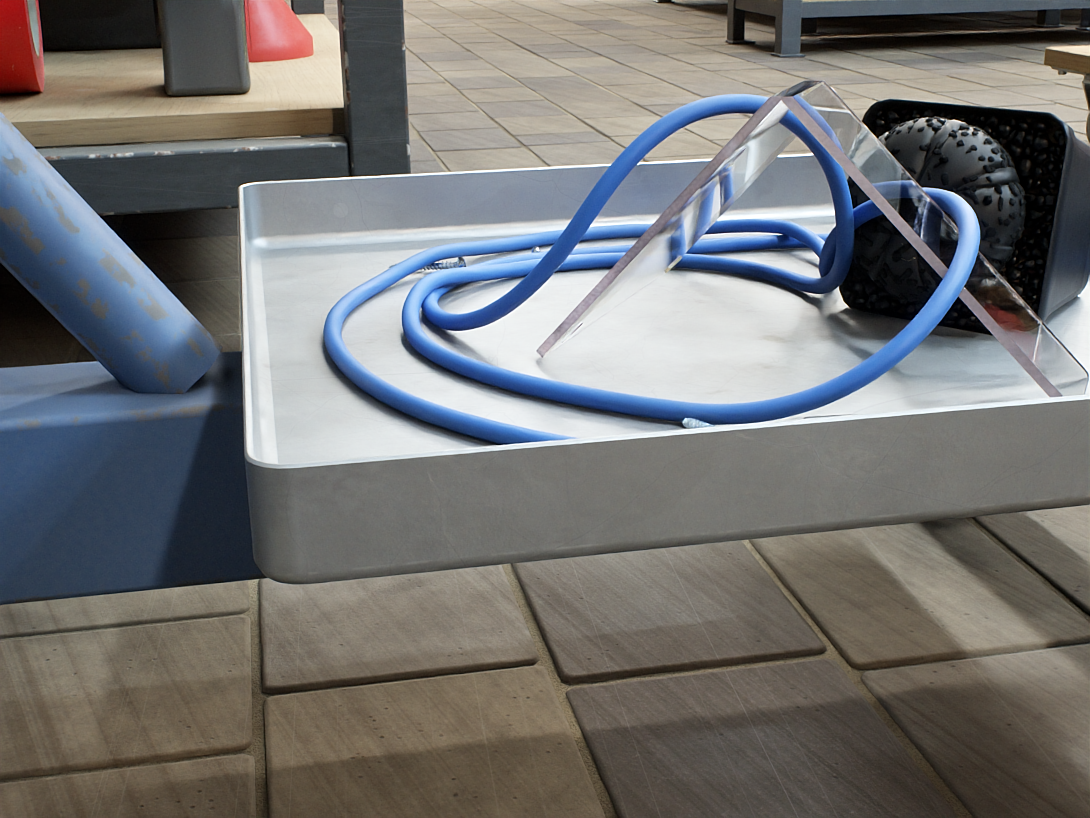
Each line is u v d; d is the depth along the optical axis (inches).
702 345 19.08
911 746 22.59
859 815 20.83
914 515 13.60
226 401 17.74
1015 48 120.57
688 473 12.97
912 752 22.43
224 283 50.48
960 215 16.74
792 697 23.91
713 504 13.12
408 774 21.91
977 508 13.71
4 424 17.19
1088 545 29.23
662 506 13.02
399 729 23.11
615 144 77.07
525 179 25.42
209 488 17.90
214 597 27.68
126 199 37.35
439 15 163.95
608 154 74.13
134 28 55.19
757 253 23.89
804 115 16.25
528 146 77.17
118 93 42.77
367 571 12.68
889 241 19.06
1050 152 18.75
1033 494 13.76
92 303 17.46
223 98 41.30
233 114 38.69
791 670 24.74
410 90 100.40
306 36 51.91
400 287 22.17
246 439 12.82
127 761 22.45
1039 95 92.87
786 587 27.82
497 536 12.79
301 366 18.49
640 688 24.24
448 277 21.27
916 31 136.26
